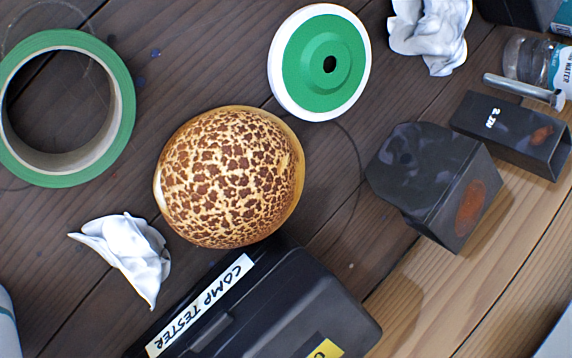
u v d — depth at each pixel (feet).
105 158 0.818
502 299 1.360
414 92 1.402
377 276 1.665
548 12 1.240
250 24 1.008
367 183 1.433
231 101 1.060
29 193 0.851
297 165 1.000
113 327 1.096
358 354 1.207
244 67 1.044
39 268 0.919
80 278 0.993
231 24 0.982
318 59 1.092
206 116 0.936
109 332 1.094
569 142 1.317
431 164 1.241
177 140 0.918
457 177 1.161
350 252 1.517
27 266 0.898
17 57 0.647
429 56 1.338
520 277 1.369
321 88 1.132
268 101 1.118
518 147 1.319
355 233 1.493
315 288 0.993
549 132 1.255
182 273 1.163
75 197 0.920
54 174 0.765
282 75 1.074
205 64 0.986
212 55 0.987
